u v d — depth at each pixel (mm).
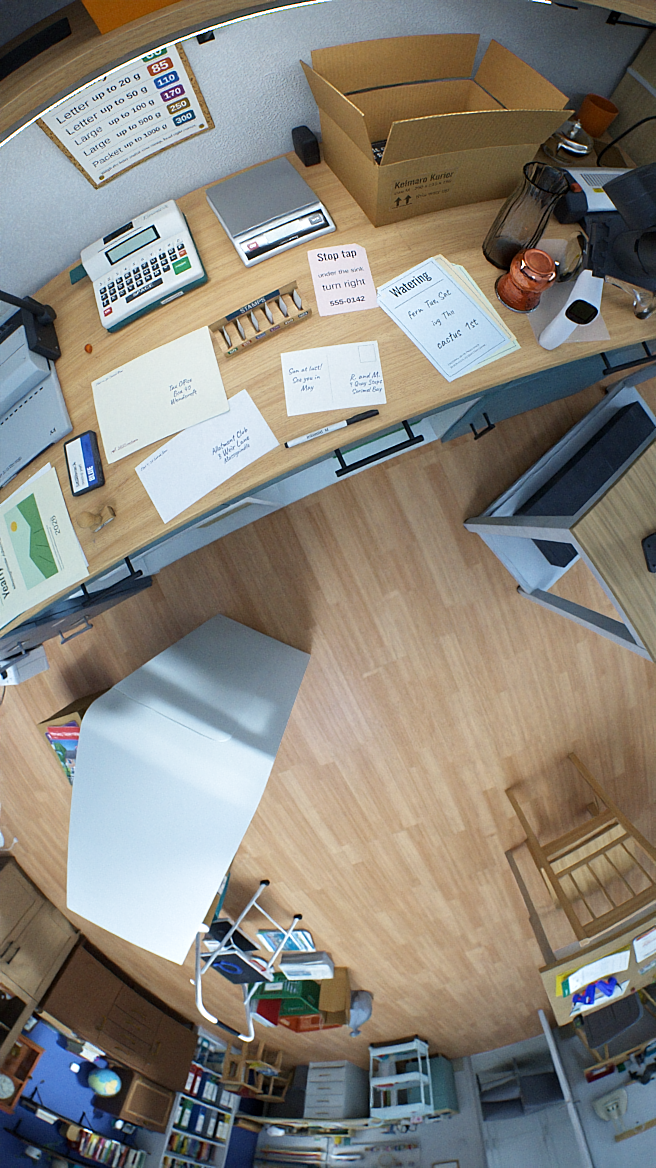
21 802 1754
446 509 1431
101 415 575
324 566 1476
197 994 1067
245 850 1711
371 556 1466
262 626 1519
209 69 248
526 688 1533
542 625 1489
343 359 558
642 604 659
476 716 1557
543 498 1169
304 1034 2128
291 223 494
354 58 256
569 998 1000
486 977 1905
